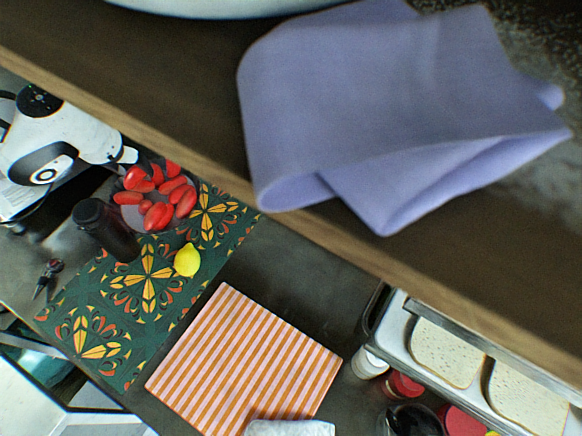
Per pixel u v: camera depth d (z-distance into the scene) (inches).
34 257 36.85
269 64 4.35
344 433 29.25
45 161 23.08
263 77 4.29
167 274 35.78
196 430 29.39
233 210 39.34
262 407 30.07
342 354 32.20
